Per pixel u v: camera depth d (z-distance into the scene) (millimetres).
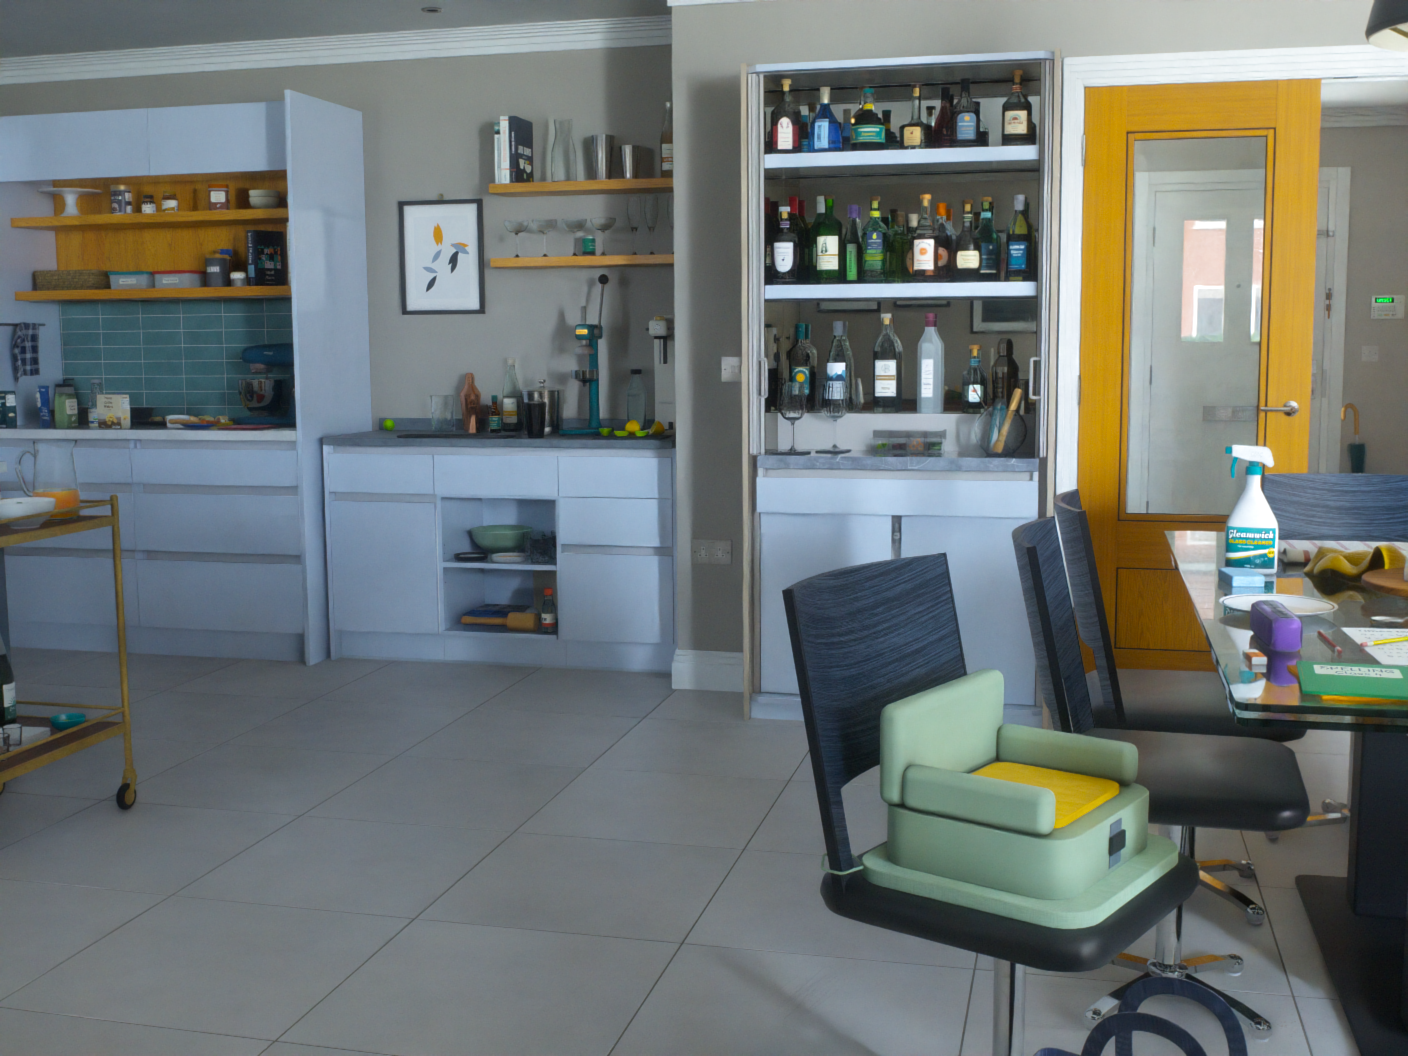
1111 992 2801
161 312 6526
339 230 6048
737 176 5214
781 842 3798
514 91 6049
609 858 3690
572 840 3824
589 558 5685
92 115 6086
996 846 2102
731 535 5370
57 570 6123
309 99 5786
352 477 5878
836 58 5087
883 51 5048
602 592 5689
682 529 5411
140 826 3949
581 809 4076
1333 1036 2712
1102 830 2131
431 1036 2748
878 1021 2797
